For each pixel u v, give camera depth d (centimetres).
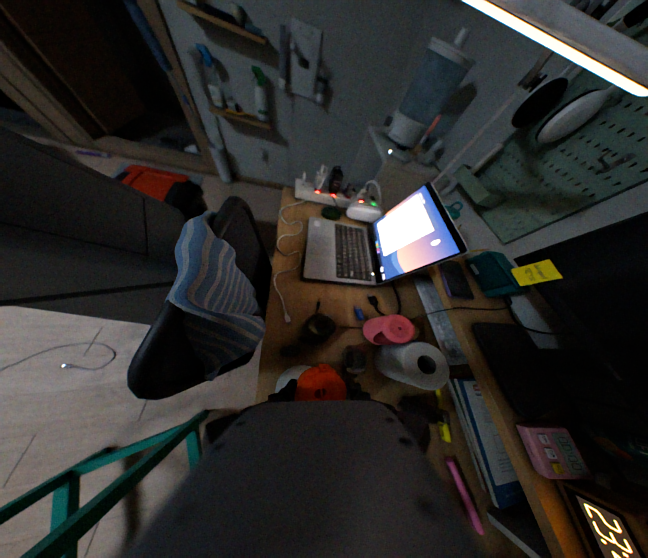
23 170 26.7
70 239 26.9
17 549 49.8
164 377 16.6
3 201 23.3
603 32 13.7
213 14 75.0
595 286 23.5
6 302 32.3
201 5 77.1
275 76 98.3
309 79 99.1
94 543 53.4
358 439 6.8
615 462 28.5
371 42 88.3
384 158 54.9
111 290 37.9
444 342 41.8
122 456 55.1
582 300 24.4
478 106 54.4
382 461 5.7
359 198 58.0
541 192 38.1
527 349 33.9
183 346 18.8
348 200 56.9
